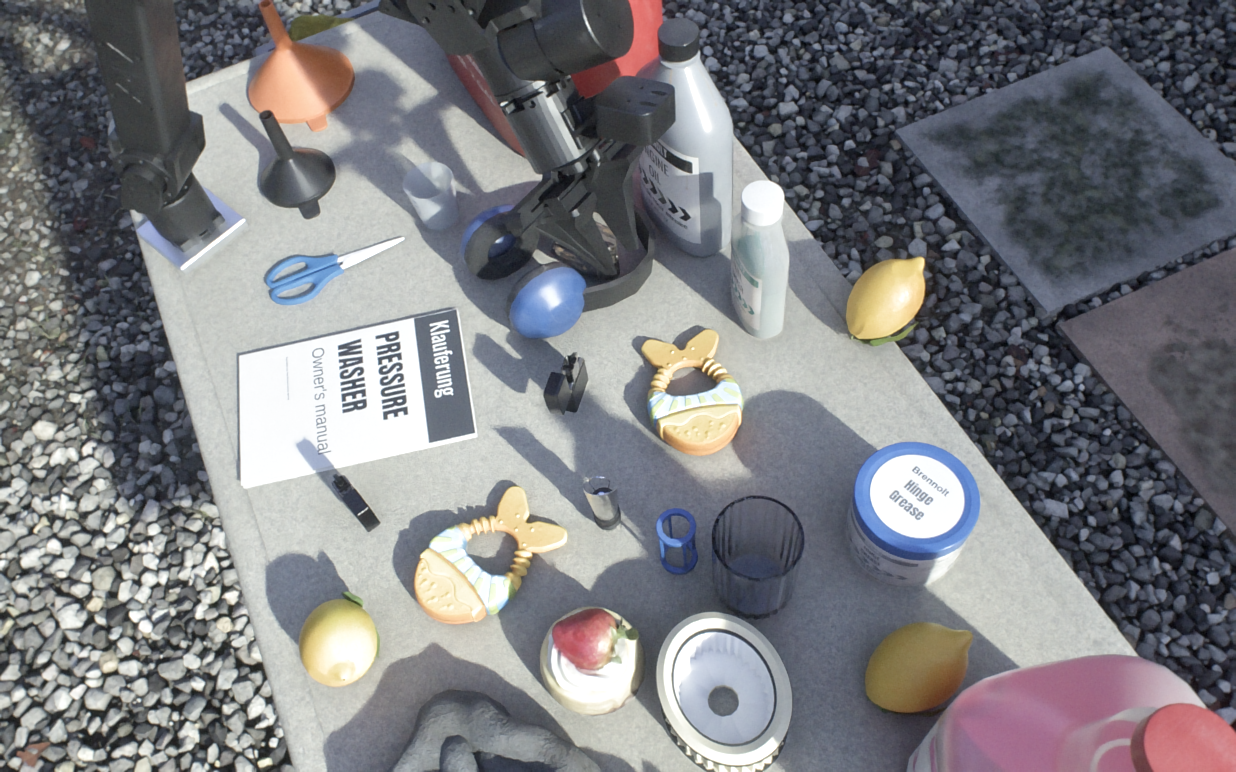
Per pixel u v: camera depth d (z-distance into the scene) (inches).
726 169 35.05
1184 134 77.40
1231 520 61.66
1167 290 70.41
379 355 37.41
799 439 34.43
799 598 31.61
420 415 35.93
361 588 33.04
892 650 28.37
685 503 33.59
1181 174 75.47
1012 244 73.54
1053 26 85.94
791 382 35.59
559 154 29.44
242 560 33.94
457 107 44.06
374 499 34.66
